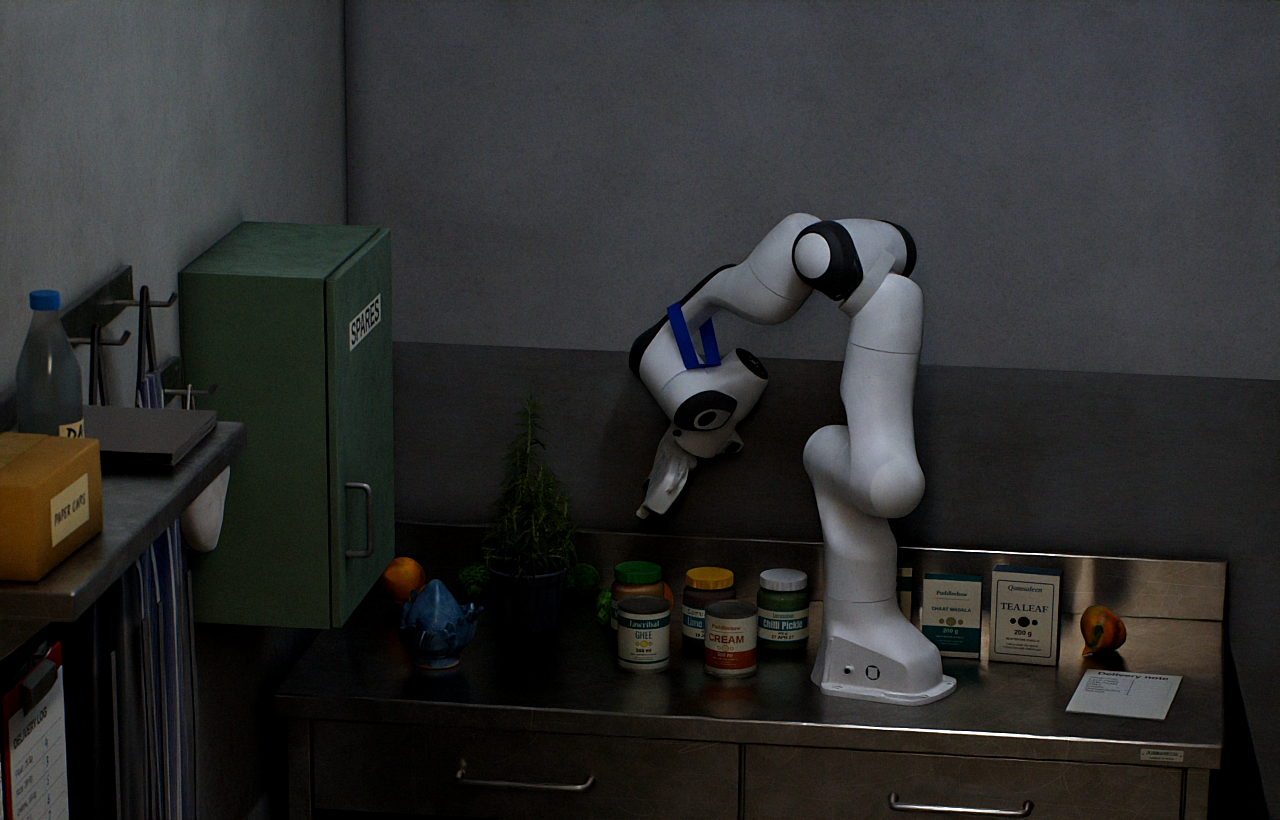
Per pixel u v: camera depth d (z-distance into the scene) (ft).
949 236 19.455
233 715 17.949
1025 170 19.297
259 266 16.656
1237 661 19.978
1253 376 19.486
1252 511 19.710
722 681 18.726
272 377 16.615
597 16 19.325
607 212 19.644
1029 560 19.849
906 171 19.377
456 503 20.253
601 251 19.714
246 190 17.655
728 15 19.238
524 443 20.097
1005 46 19.110
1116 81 19.095
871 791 18.261
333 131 19.398
